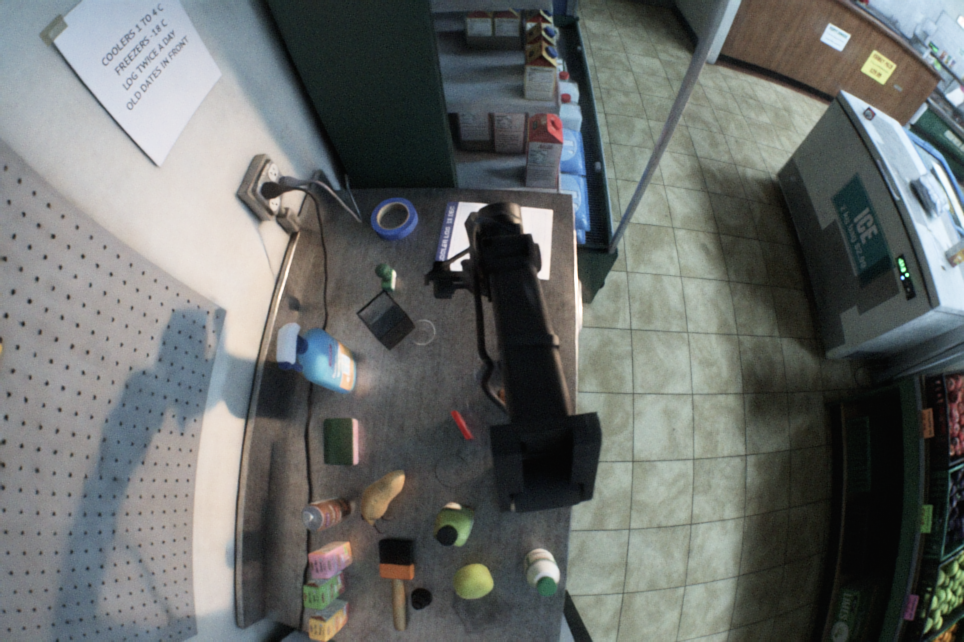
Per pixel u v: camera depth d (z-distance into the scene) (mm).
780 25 1924
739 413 1513
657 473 1448
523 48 851
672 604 1221
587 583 1295
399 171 937
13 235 164
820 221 1565
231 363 602
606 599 1261
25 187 160
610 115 2198
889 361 1464
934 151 1130
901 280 985
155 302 391
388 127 787
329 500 601
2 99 96
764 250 1816
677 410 1540
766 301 1705
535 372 309
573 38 1945
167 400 413
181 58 352
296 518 650
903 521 736
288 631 661
